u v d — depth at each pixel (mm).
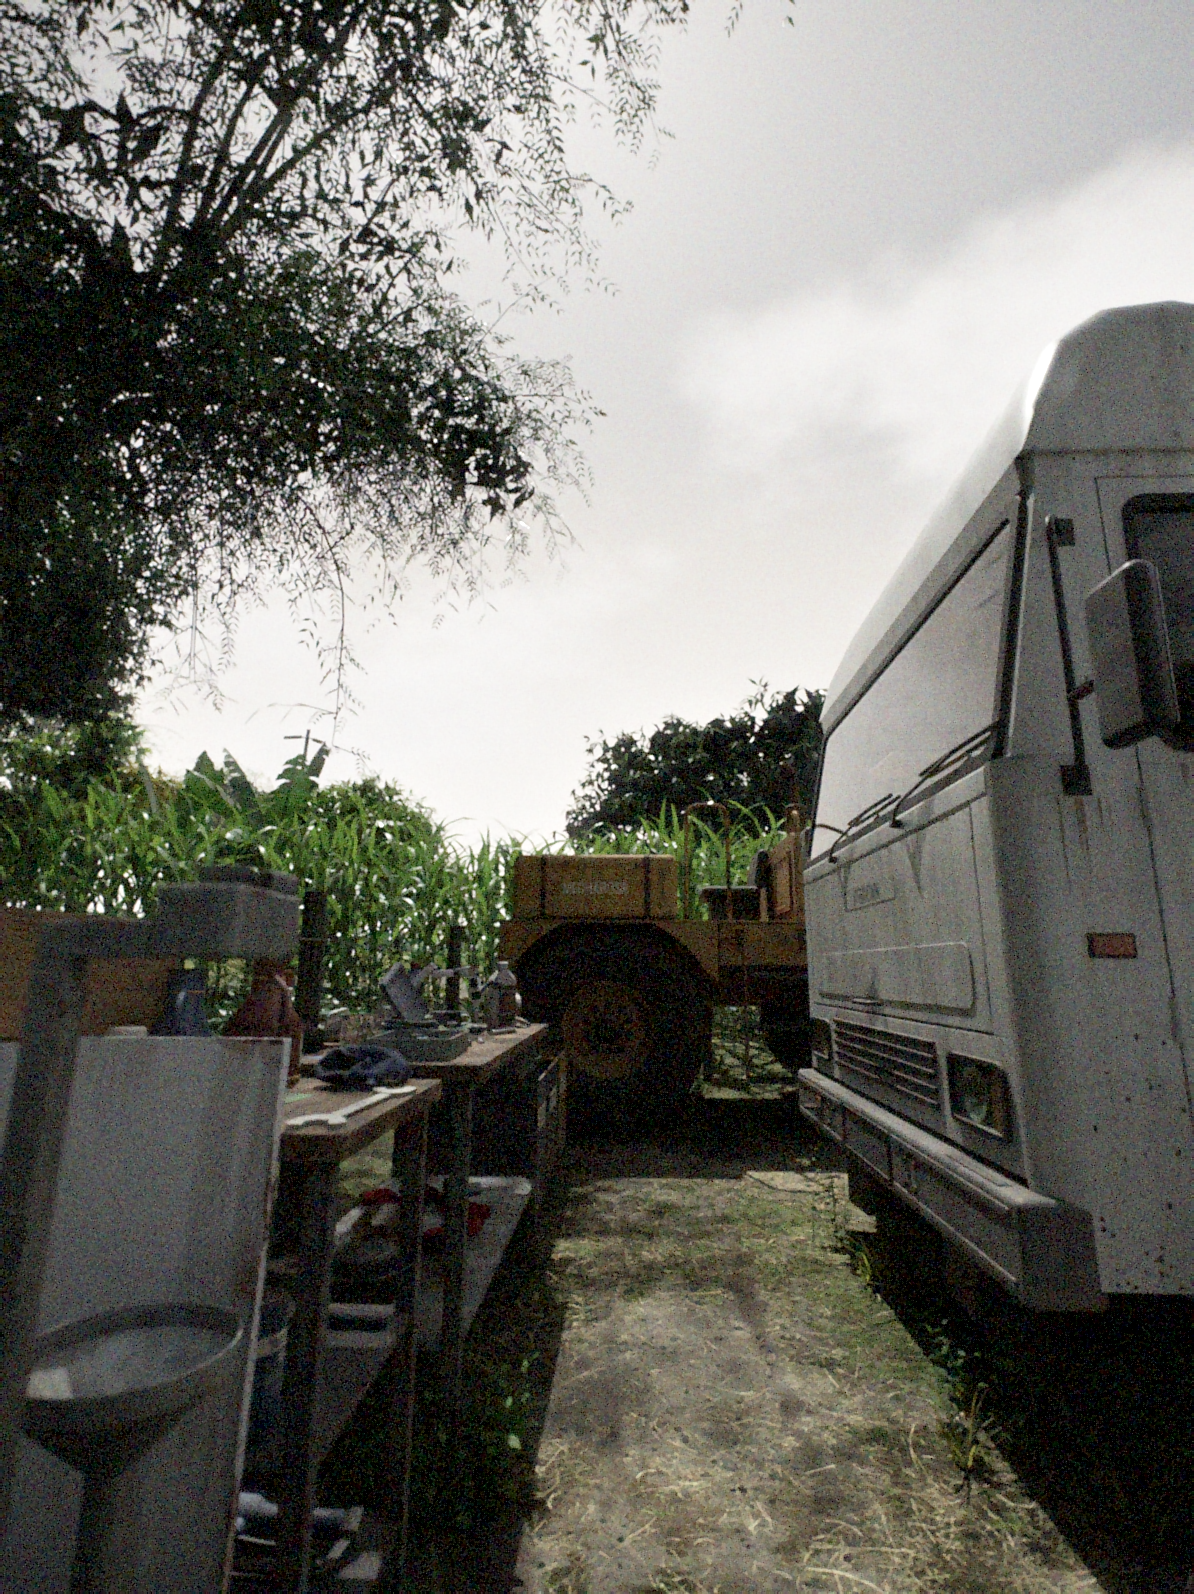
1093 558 1878
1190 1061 1621
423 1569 1437
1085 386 1983
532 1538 1518
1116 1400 1671
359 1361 1245
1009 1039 1736
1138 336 2010
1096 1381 1805
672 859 5516
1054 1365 1903
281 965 1531
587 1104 5165
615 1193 3876
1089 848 1725
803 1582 1413
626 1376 2127
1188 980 1656
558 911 5454
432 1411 1952
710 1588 1397
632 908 5439
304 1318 1003
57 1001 530
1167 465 1925
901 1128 2306
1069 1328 1982
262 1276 987
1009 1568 1449
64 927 541
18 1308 492
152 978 1547
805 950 5287
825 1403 2000
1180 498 1900
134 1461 771
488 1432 1575
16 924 1207
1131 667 1445
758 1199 3789
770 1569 1443
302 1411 980
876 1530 1545
